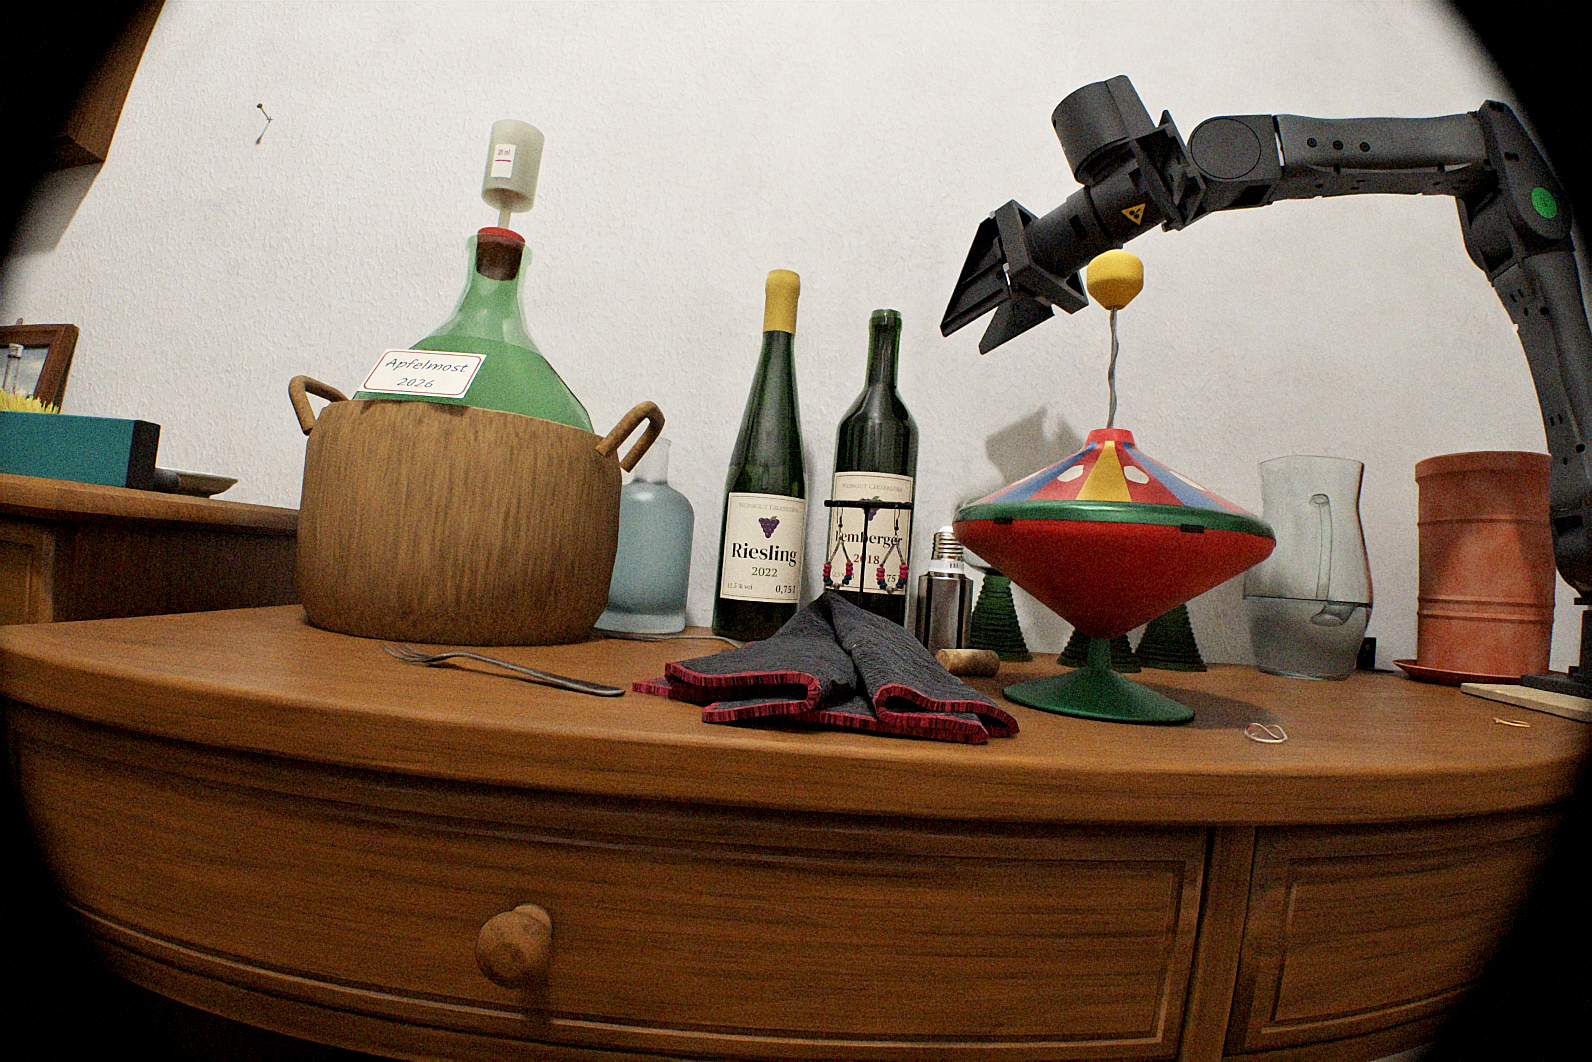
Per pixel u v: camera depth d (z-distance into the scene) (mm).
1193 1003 283
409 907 270
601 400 732
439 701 289
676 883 275
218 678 277
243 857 268
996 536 381
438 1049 274
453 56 752
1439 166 482
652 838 277
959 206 761
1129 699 380
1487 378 776
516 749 269
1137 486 358
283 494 713
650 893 275
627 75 757
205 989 270
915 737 301
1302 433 760
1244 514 347
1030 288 603
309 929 268
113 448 456
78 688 262
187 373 717
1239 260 770
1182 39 788
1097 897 281
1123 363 756
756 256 749
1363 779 280
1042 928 279
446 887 271
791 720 306
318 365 723
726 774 271
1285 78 791
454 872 272
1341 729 367
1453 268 784
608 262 742
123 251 723
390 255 734
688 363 738
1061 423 749
